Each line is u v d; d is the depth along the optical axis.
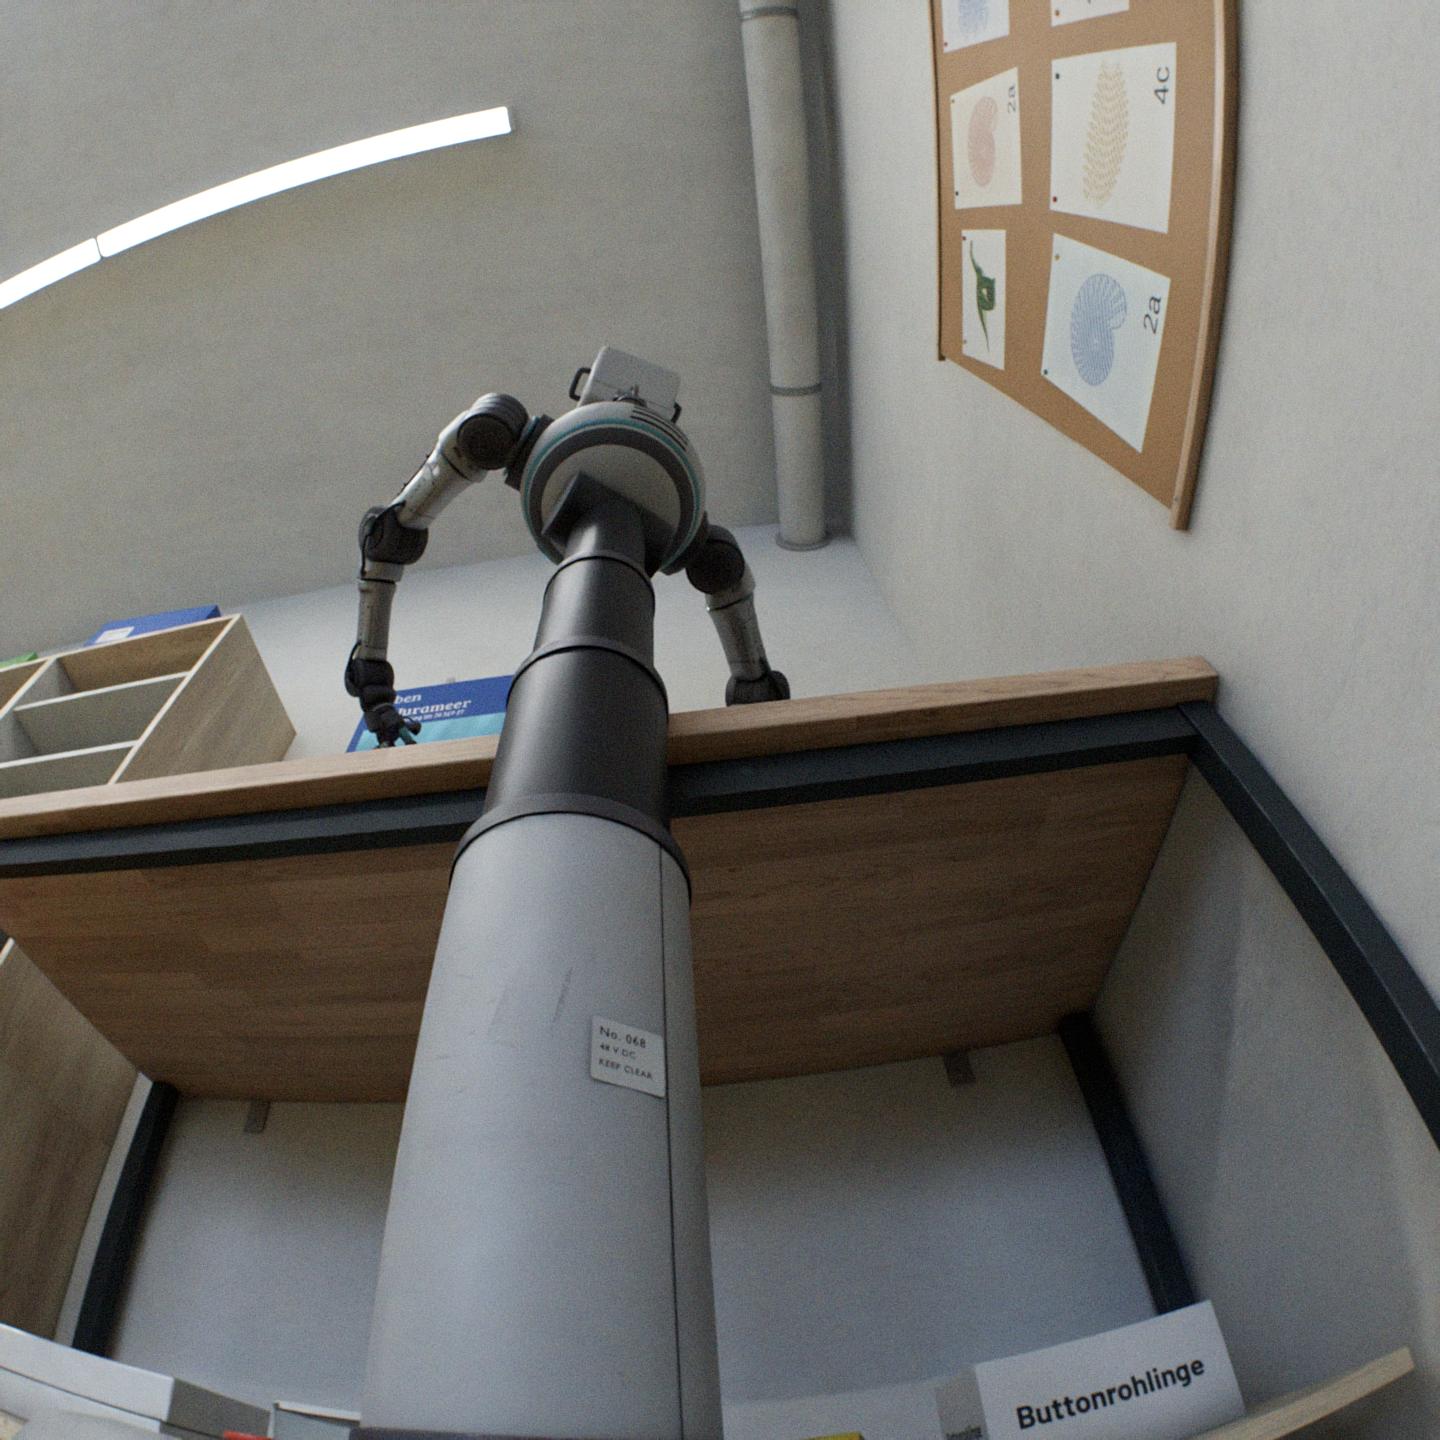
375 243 2.130
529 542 2.843
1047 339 0.992
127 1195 0.982
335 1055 1.092
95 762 1.449
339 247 2.120
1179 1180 0.864
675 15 1.774
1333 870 0.564
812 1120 1.128
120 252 1.981
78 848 0.757
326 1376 0.835
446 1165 0.286
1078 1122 1.060
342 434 2.516
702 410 2.584
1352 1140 0.545
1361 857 0.555
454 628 2.476
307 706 2.206
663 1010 0.373
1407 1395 0.391
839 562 2.566
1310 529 0.577
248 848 0.745
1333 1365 0.503
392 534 1.074
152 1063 1.120
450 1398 0.210
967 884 0.920
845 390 2.436
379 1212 1.043
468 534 2.802
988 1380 0.522
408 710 2.110
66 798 0.777
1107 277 0.798
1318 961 0.615
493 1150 0.286
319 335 2.291
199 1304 0.902
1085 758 0.740
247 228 2.028
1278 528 0.621
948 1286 0.902
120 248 1.937
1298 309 0.521
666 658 2.194
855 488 2.525
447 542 2.814
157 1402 0.518
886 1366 0.829
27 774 1.453
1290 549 0.610
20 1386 0.491
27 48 1.424
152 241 1.985
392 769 0.757
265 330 2.251
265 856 0.753
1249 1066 0.725
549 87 1.888
